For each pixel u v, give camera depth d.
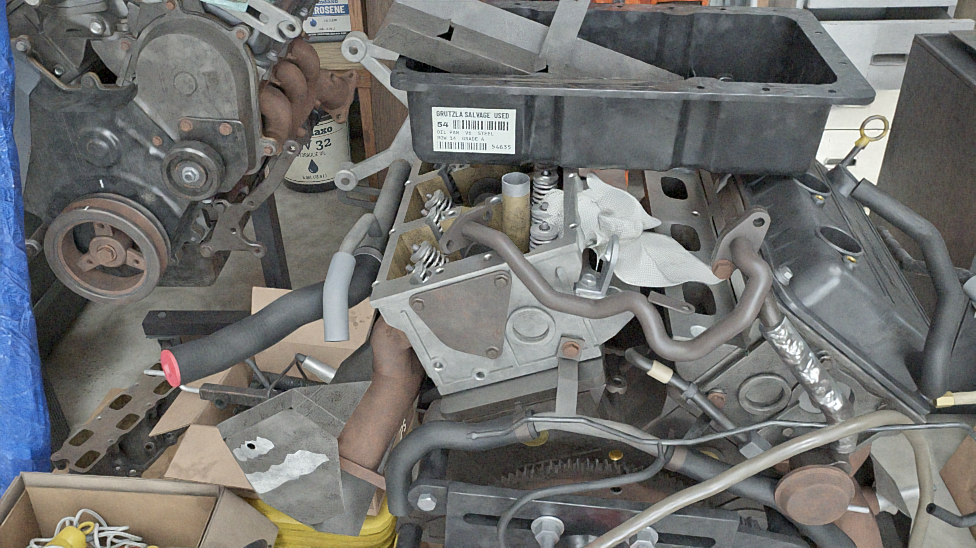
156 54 1.144
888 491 0.827
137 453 1.687
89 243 1.316
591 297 0.771
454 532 0.765
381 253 0.905
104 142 1.214
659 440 0.732
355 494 0.911
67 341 2.341
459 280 0.764
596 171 0.977
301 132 1.398
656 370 0.725
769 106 0.780
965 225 1.752
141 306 2.470
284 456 0.797
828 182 0.927
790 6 2.481
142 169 1.241
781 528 0.784
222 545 1.234
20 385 1.252
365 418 0.855
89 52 1.271
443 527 0.914
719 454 0.822
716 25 0.945
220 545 1.232
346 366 0.863
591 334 0.792
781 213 0.805
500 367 0.821
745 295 0.646
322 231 2.797
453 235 0.780
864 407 0.760
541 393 0.795
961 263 1.768
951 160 1.809
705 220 0.920
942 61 1.848
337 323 0.797
